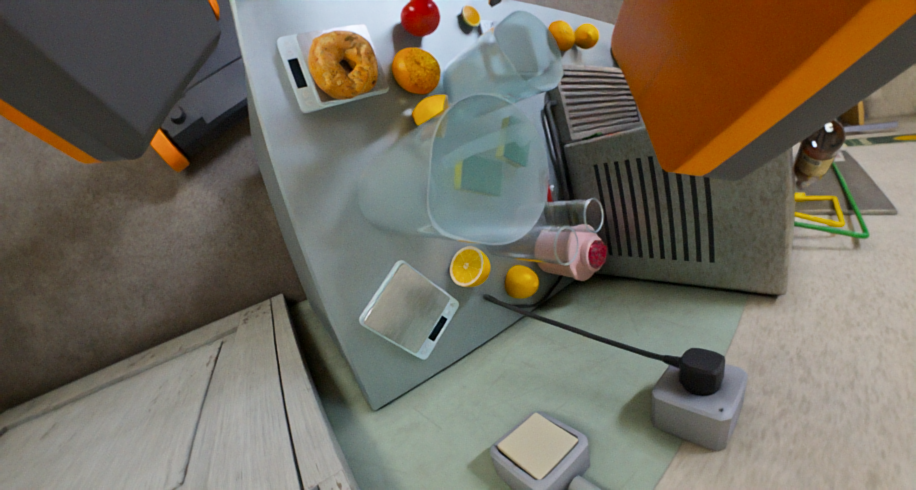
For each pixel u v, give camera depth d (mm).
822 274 382
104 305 751
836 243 438
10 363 557
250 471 280
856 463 147
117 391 566
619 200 551
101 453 337
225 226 978
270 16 323
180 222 891
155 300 849
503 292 558
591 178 584
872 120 1610
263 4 316
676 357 280
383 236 429
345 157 394
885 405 169
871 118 1656
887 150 825
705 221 433
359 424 415
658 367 359
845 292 322
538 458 254
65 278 677
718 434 220
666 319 447
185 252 905
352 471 331
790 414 220
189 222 909
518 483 248
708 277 455
